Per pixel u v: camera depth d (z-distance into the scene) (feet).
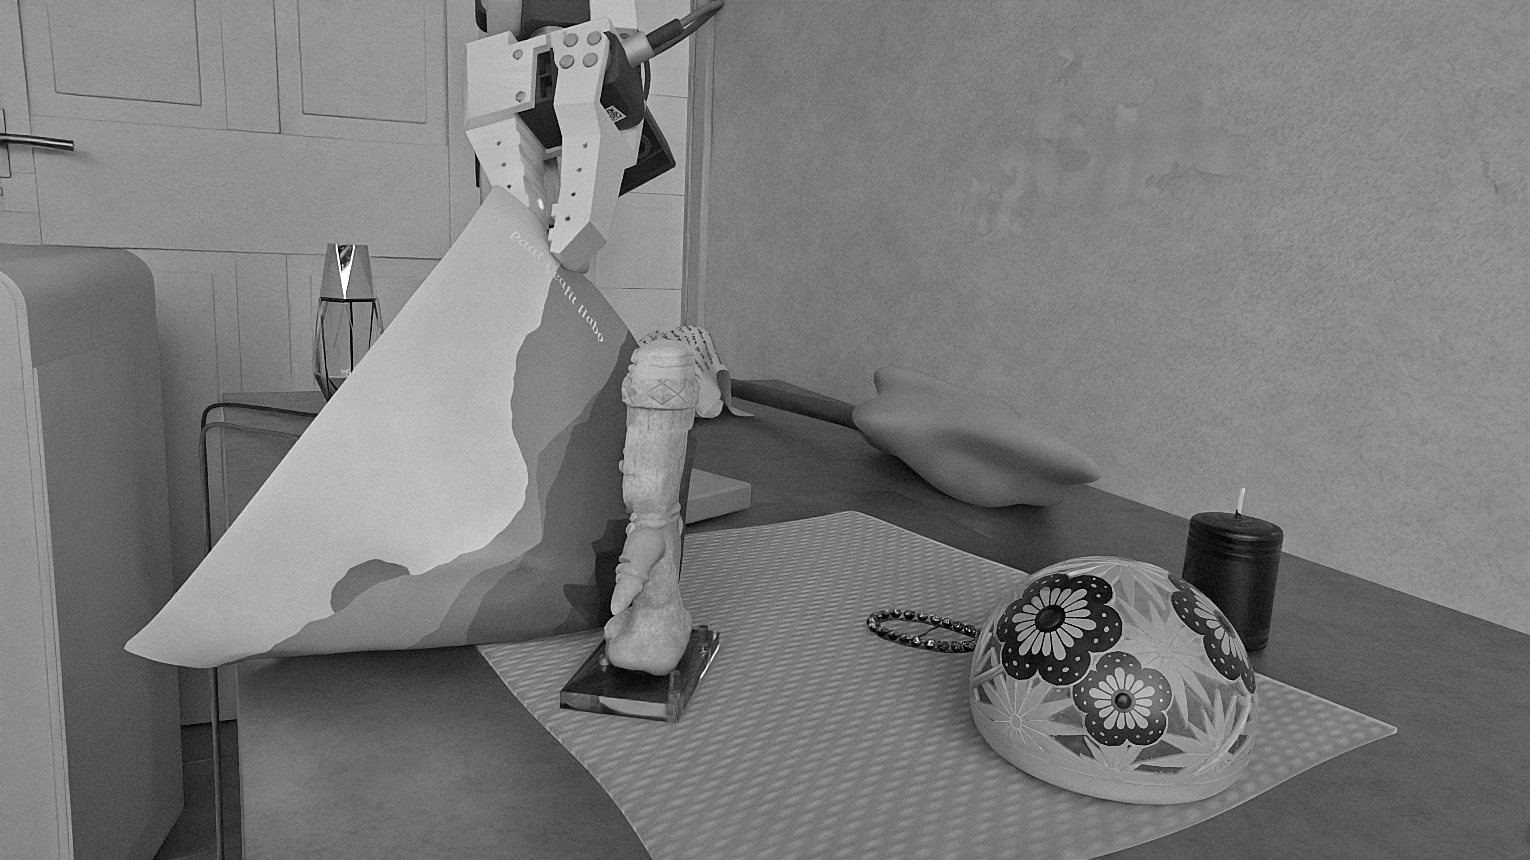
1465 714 1.315
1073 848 0.974
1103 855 0.977
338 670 1.278
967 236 2.722
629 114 1.460
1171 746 1.019
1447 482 1.695
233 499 1.958
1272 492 1.971
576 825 0.982
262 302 6.269
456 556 1.262
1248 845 1.007
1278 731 1.228
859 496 2.183
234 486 2.043
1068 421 2.432
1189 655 1.034
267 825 0.965
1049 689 1.050
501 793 1.029
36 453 3.907
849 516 2.010
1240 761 1.057
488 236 1.325
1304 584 1.768
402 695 1.221
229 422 2.595
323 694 1.216
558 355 1.362
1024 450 1.938
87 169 5.853
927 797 1.051
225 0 5.918
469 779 1.052
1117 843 0.986
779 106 3.604
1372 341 1.791
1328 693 1.351
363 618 1.238
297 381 6.447
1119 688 1.021
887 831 0.990
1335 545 1.866
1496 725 1.290
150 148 5.931
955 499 2.196
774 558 1.752
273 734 1.124
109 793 4.539
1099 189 2.318
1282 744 1.196
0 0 5.590
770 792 1.045
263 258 6.226
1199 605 1.082
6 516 3.933
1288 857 0.992
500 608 1.294
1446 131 1.676
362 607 1.232
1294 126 1.902
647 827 0.973
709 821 0.989
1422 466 1.728
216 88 6.010
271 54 6.040
